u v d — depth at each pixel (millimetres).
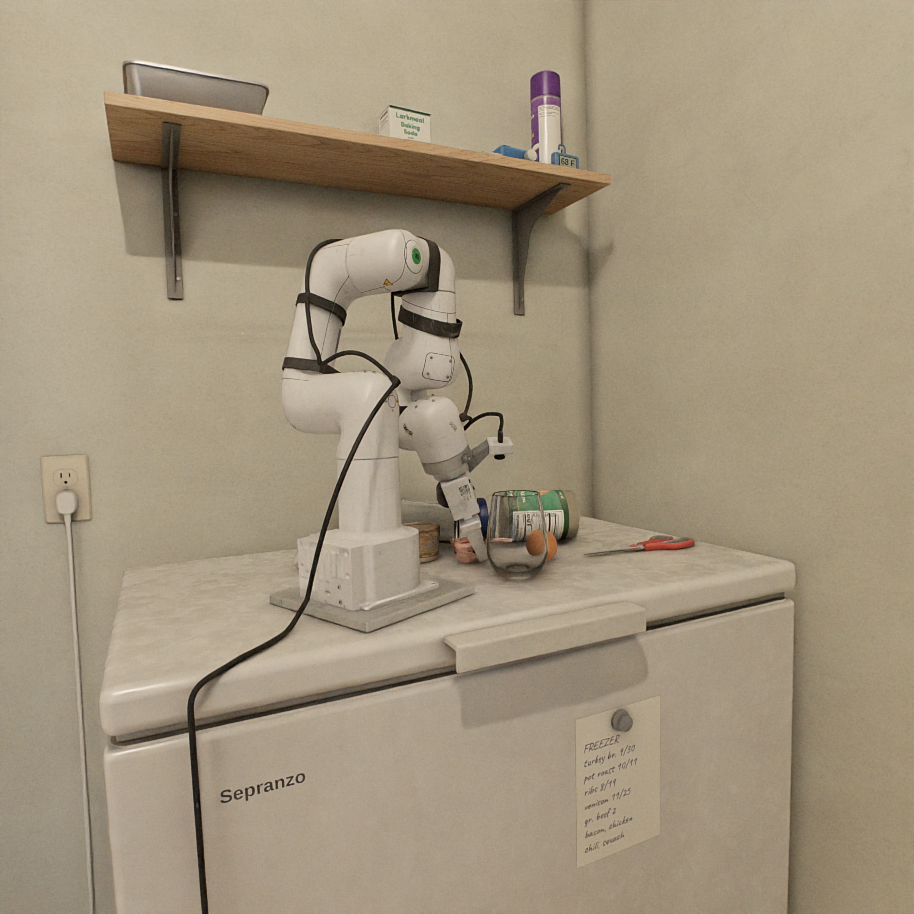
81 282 1072
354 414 774
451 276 908
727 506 1193
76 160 1059
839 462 990
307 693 644
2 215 1018
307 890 656
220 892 617
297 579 941
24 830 1074
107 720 565
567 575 921
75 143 1057
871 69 908
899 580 917
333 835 665
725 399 1183
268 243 1202
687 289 1251
